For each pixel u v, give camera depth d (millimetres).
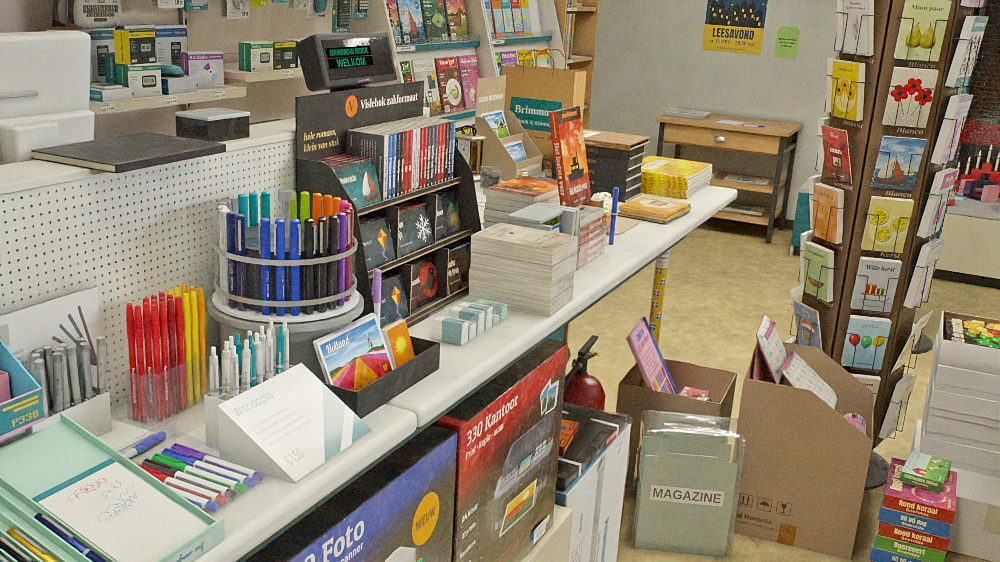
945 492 2899
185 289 1388
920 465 2980
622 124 7537
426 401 1471
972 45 3058
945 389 3176
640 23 7285
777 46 6900
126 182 1330
